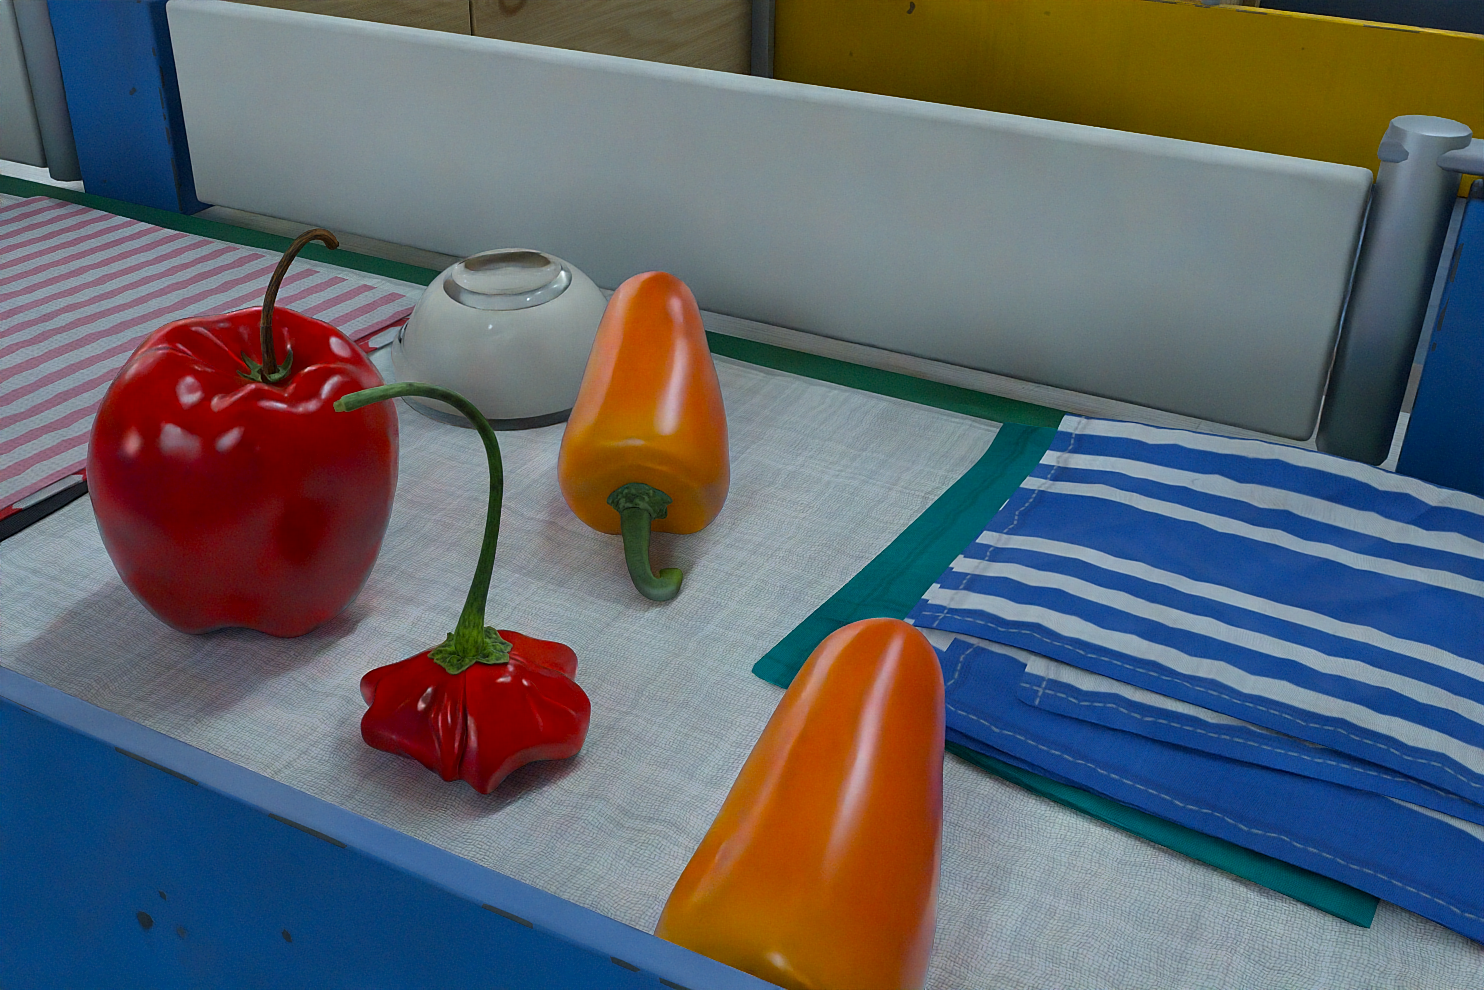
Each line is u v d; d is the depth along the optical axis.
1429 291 0.429
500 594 0.384
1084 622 0.354
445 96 0.554
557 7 0.865
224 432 0.327
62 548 0.399
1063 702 0.334
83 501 0.421
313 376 0.342
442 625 0.372
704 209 0.524
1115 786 0.316
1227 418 0.469
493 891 0.160
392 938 0.170
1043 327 0.484
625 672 0.356
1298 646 0.348
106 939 0.204
